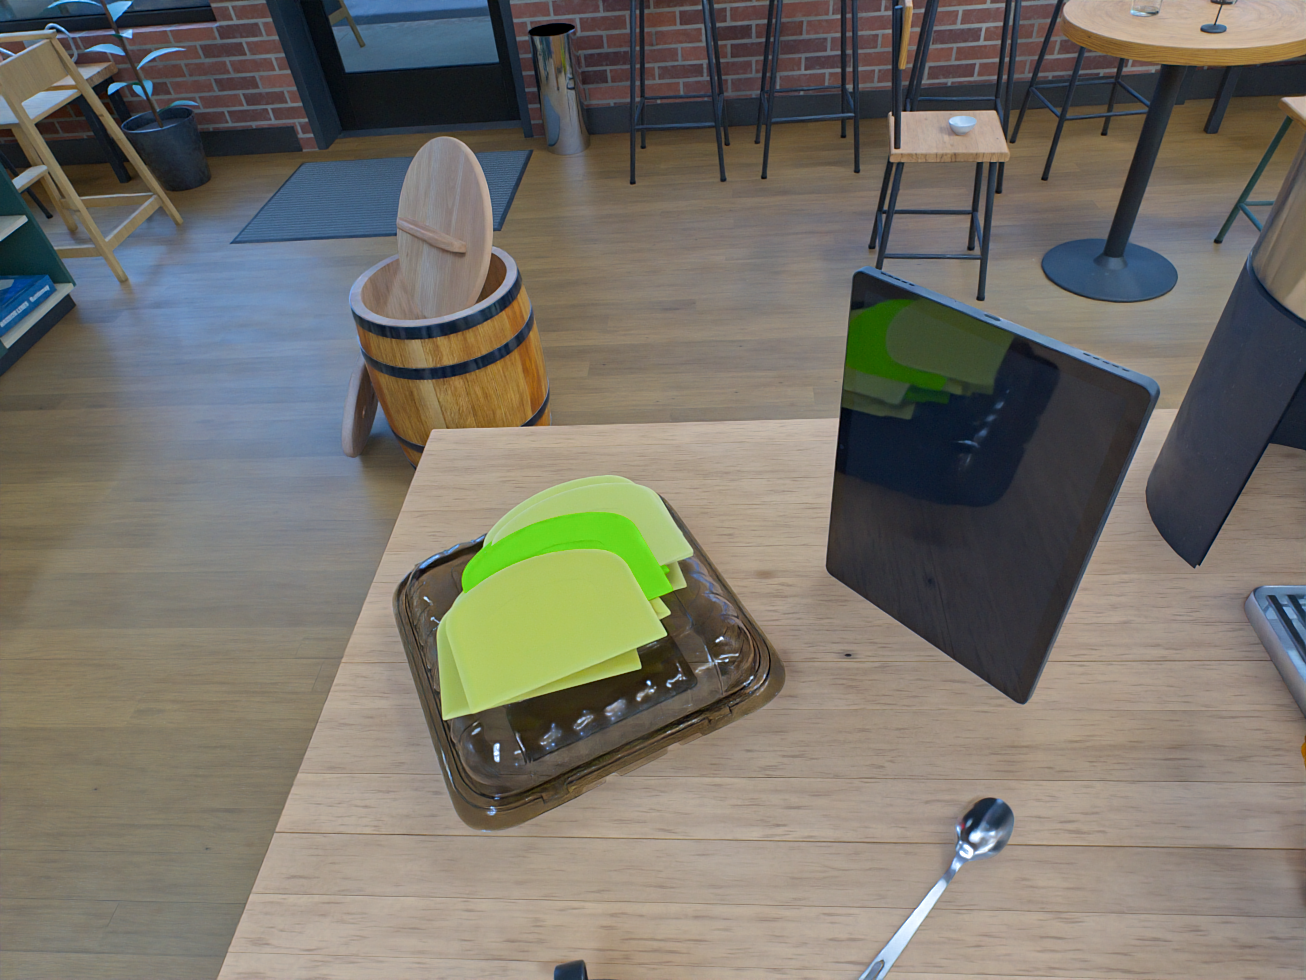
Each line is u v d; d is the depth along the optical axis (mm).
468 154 1756
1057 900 454
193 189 3718
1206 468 578
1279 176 3027
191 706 1698
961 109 3678
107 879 1448
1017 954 437
